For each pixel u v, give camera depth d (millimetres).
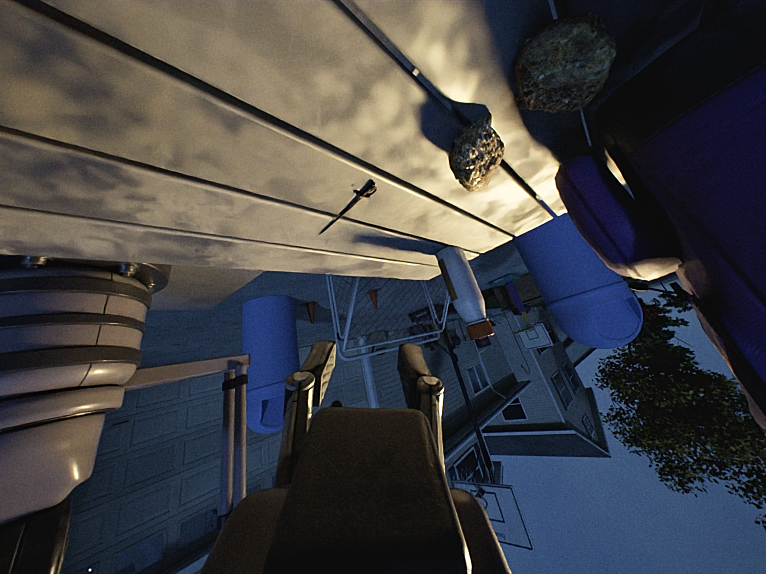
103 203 162
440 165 213
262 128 144
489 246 447
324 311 3293
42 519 244
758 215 107
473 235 379
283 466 69
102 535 2984
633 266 169
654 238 156
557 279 1566
